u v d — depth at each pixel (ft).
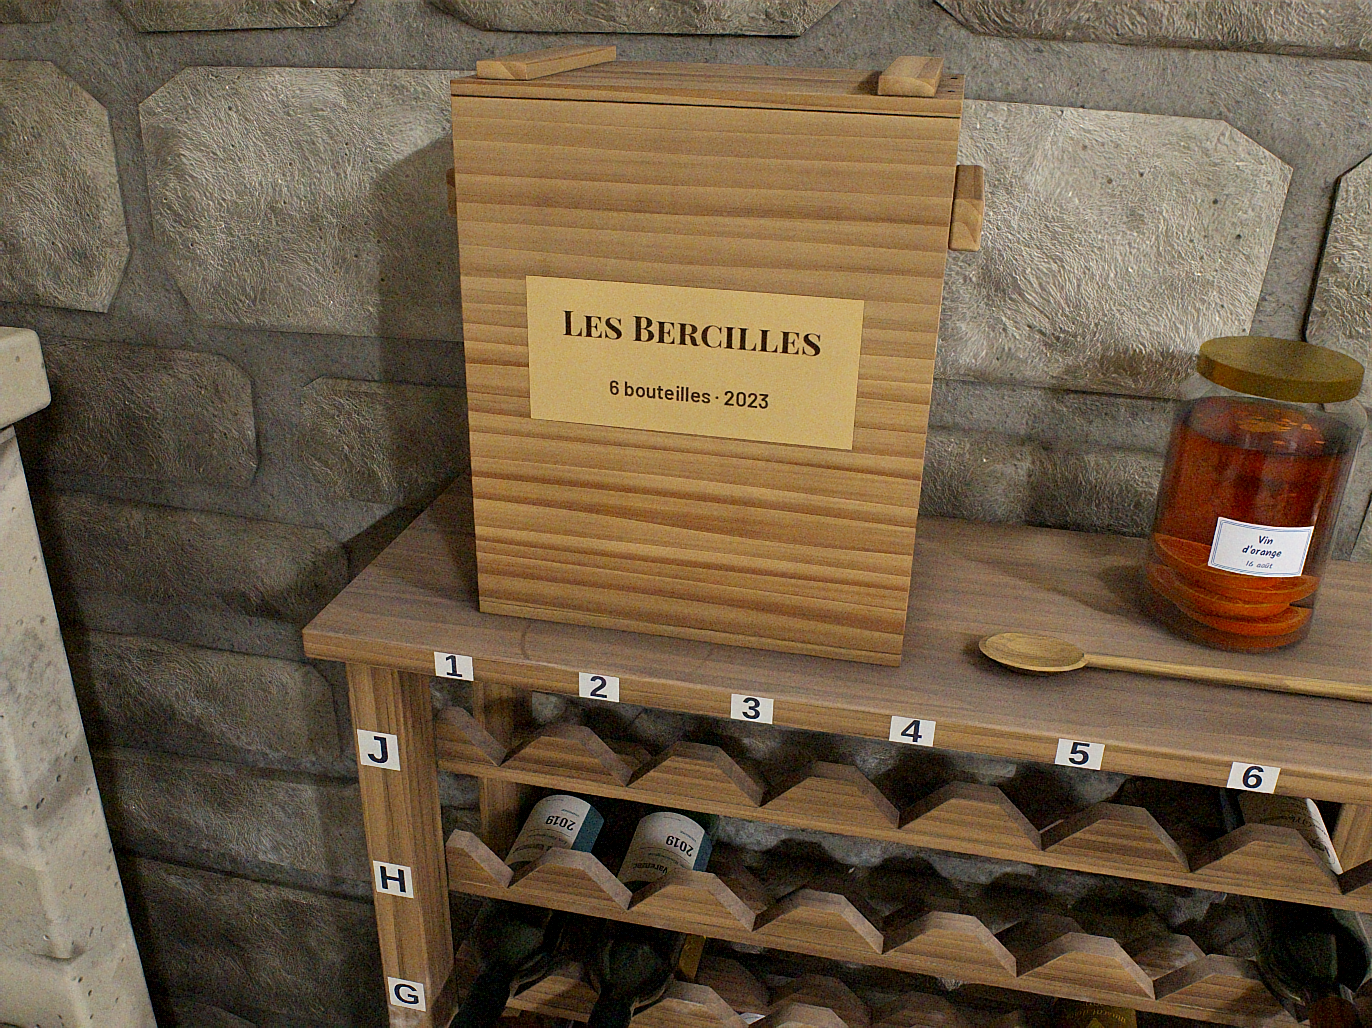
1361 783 2.185
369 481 3.646
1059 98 2.810
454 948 4.458
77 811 2.618
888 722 2.355
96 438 3.782
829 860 3.896
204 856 4.557
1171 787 3.470
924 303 2.172
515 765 2.887
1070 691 2.424
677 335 2.300
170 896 4.617
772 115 2.094
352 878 4.339
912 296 2.171
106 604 4.134
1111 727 2.309
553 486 2.499
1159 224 2.828
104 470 3.831
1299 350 2.515
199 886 4.555
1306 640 2.628
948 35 2.807
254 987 4.731
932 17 2.798
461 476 3.378
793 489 2.381
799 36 2.881
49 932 2.601
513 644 2.550
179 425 3.693
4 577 2.327
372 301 3.380
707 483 2.418
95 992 2.742
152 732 4.342
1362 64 2.638
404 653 2.550
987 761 3.602
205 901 4.582
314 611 3.864
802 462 2.353
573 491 2.493
